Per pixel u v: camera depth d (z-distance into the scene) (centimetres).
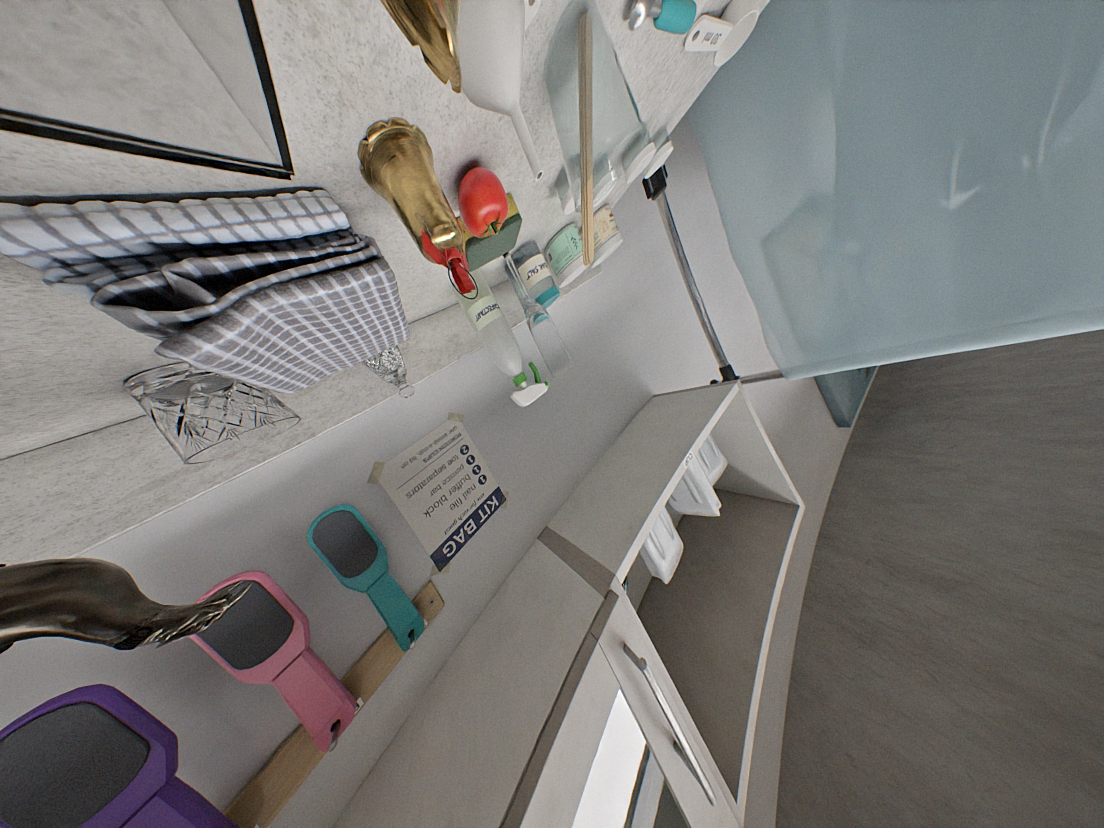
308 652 38.9
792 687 99.4
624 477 59.6
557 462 66.2
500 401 60.1
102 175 17.6
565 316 73.6
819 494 134.8
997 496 118.5
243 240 20.2
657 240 99.7
